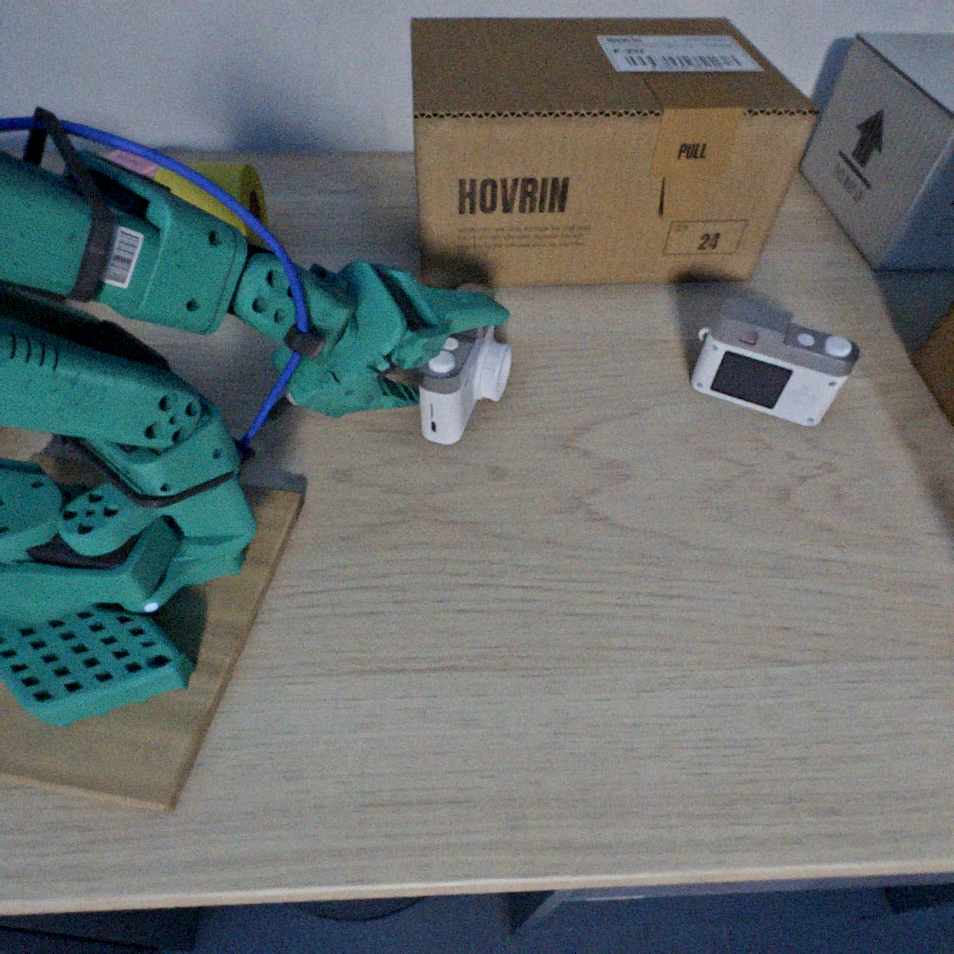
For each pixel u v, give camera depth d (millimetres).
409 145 613
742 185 418
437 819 244
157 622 282
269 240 201
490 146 387
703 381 392
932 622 301
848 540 330
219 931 949
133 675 249
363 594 304
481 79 405
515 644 290
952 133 412
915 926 971
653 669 284
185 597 290
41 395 160
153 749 248
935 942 959
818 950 950
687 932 960
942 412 392
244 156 591
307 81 567
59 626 261
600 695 276
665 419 384
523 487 348
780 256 501
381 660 284
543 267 455
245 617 285
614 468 358
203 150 609
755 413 388
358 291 280
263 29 535
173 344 418
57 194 148
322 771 254
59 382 162
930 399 400
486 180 403
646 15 539
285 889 229
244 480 347
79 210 152
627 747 262
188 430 204
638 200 421
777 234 523
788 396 373
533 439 371
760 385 376
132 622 263
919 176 441
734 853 238
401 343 280
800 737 266
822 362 349
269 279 210
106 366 172
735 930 963
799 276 484
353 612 298
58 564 238
